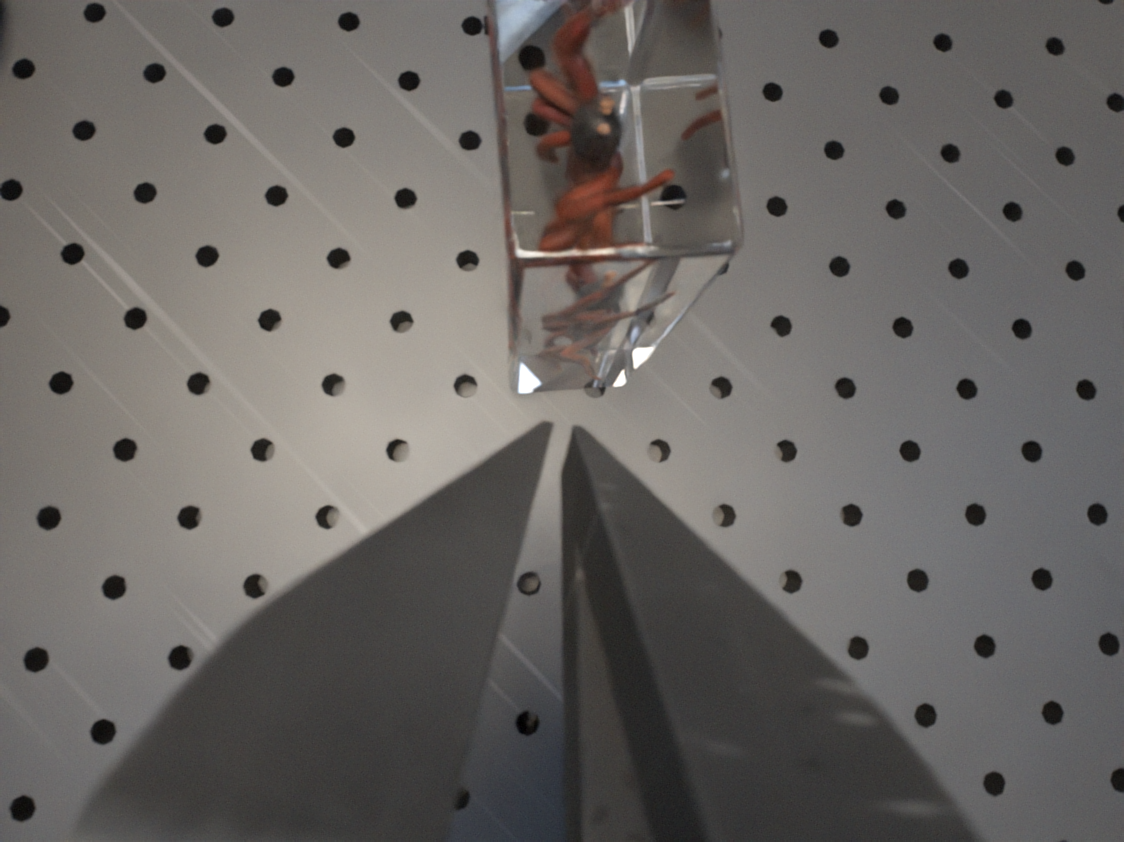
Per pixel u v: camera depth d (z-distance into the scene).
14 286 0.213
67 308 0.213
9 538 0.204
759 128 0.233
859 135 0.235
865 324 0.227
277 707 0.051
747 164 0.231
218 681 0.052
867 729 0.061
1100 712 0.216
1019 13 0.244
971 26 0.242
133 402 0.211
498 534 0.079
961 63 0.240
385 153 0.225
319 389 0.214
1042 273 0.232
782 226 0.229
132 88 0.223
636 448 0.218
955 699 0.214
